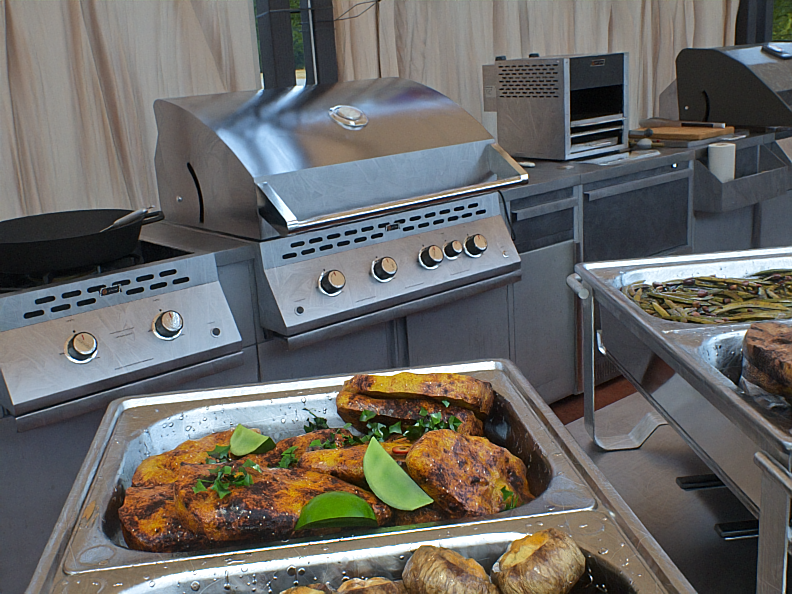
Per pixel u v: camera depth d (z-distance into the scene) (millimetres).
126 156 3241
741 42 5351
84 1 3073
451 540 555
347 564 547
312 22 3435
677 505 1031
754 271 1158
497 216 3075
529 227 3280
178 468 691
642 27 4861
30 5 2868
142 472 678
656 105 5093
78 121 3075
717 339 885
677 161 3781
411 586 505
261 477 604
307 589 495
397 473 603
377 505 597
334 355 2802
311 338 2553
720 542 953
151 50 3169
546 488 644
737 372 895
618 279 1129
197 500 571
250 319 2588
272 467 676
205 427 792
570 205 3365
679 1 4988
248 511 566
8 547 2244
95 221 2633
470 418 747
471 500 598
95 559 556
